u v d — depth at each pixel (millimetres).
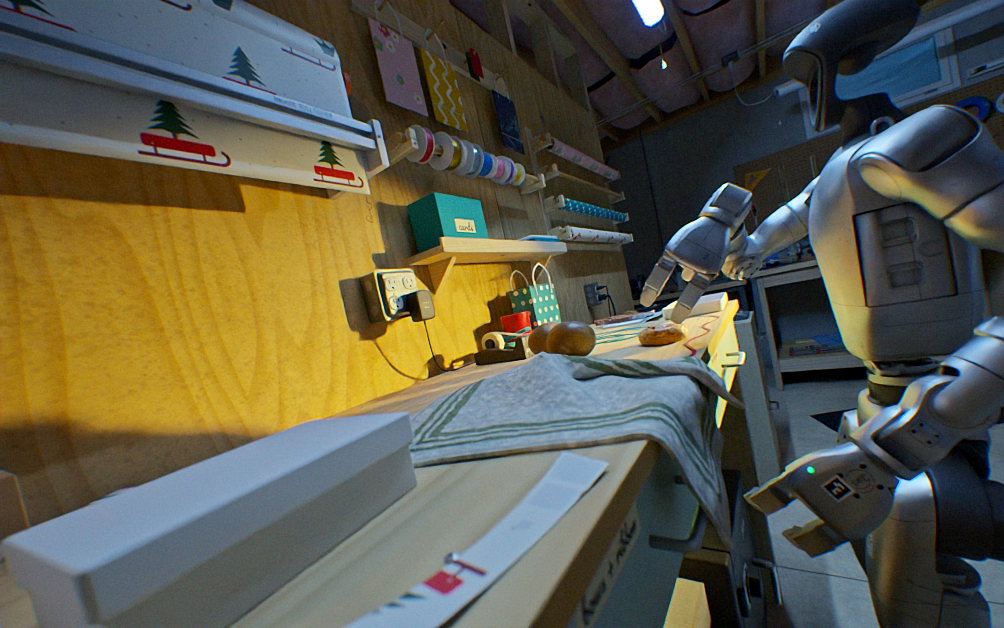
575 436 311
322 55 637
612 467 254
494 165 1107
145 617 157
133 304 512
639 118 3531
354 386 752
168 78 448
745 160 3220
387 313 771
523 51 2337
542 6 2017
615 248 2172
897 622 479
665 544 291
